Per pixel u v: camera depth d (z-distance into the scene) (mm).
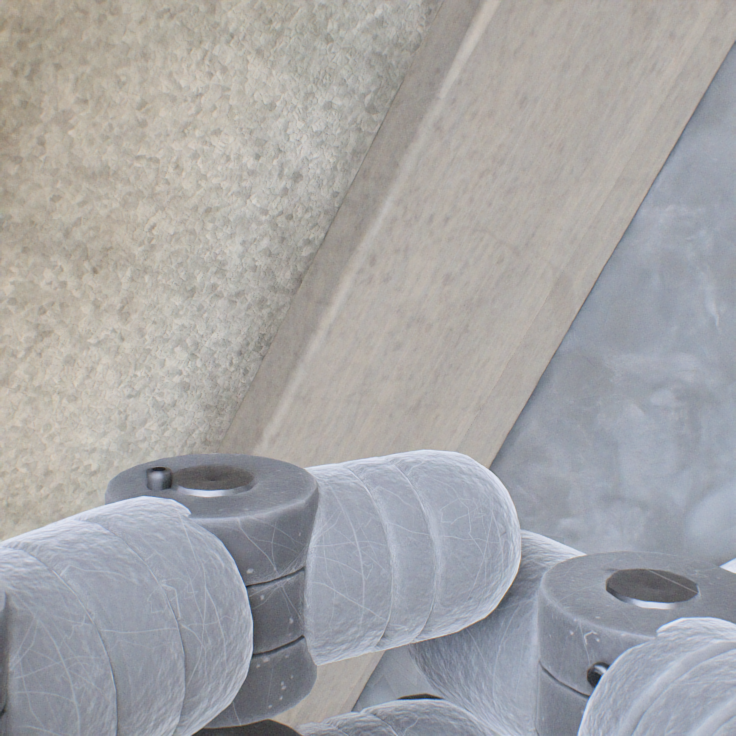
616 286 416
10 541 114
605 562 150
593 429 414
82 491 454
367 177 358
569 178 387
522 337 413
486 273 388
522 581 150
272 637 127
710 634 129
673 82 392
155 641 111
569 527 415
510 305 402
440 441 417
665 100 394
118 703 108
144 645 110
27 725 100
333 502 133
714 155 399
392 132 354
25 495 440
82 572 110
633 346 408
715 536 379
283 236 446
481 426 425
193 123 403
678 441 392
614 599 140
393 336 380
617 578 144
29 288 400
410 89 351
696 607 138
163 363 445
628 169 400
